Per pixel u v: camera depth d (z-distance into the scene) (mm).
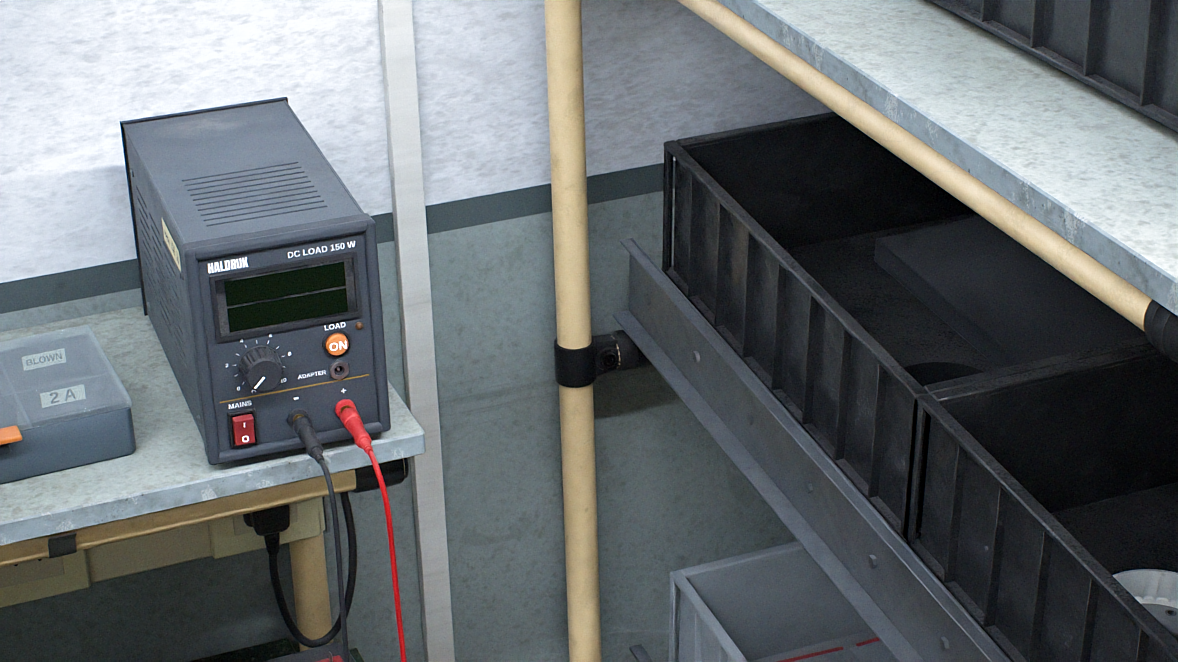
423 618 1992
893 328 1756
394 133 1789
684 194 1782
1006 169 1138
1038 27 1257
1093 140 1166
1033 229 1135
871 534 1533
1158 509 1547
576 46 1748
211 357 1489
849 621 2052
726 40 1879
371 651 1994
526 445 1967
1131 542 1515
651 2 1839
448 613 1993
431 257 1858
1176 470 1570
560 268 1829
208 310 1474
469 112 1819
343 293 1499
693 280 1791
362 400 1540
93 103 1701
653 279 1797
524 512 1994
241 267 1470
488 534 1989
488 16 1791
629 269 1870
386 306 1861
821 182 1847
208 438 1508
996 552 1408
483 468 1960
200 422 1540
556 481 1993
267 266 1474
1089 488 1546
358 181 1807
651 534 2055
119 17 1682
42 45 1669
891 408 1515
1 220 1711
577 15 1739
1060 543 1327
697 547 2080
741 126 1917
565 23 1736
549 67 1758
